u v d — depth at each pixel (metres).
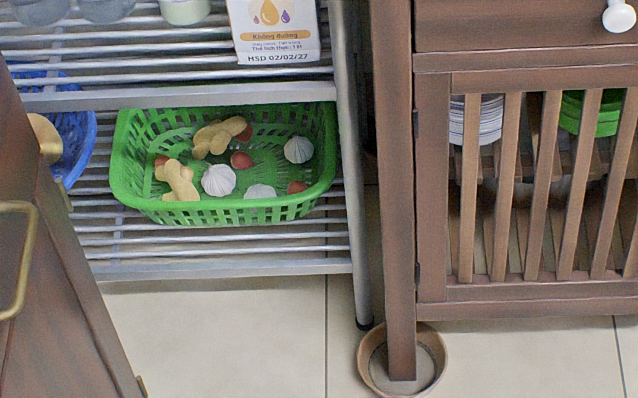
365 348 1.672
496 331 1.714
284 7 1.273
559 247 1.545
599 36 1.124
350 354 1.708
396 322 1.538
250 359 1.714
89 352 1.301
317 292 1.771
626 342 1.690
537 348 1.694
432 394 1.664
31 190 1.097
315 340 1.725
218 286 1.789
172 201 1.577
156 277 1.628
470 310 1.520
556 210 1.578
